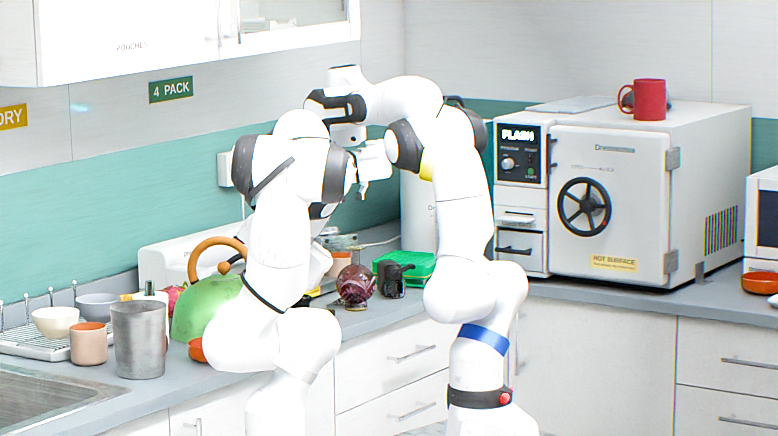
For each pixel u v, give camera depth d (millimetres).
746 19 4433
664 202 4064
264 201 3064
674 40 4588
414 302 4206
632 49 4680
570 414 4365
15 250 4075
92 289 4270
